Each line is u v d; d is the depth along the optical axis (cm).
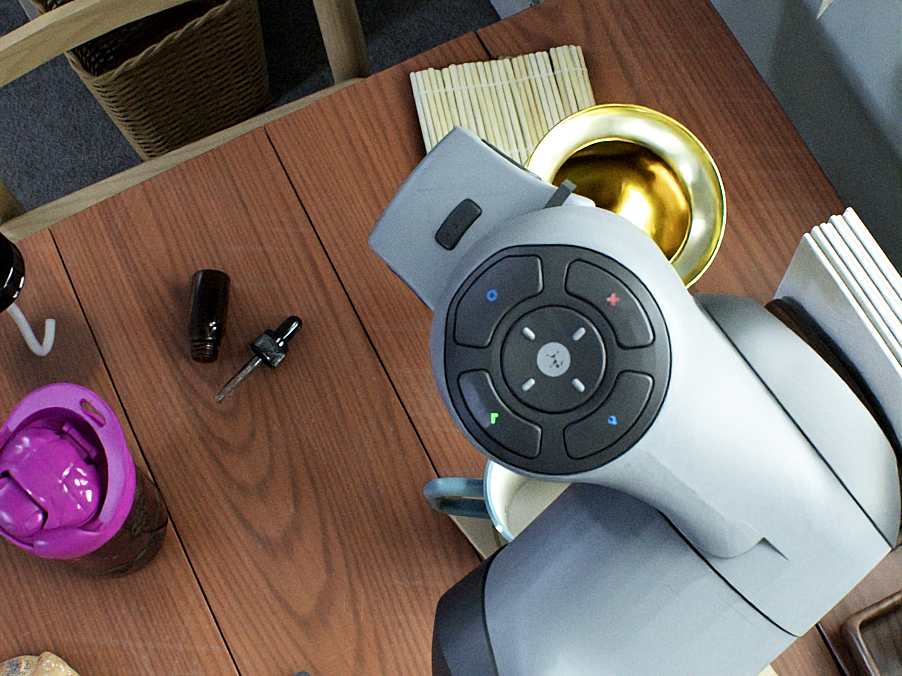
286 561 83.9
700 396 41.7
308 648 82.0
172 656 82.2
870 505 44.2
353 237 90.8
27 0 176.2
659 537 44.9
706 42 94.4
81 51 175.5
